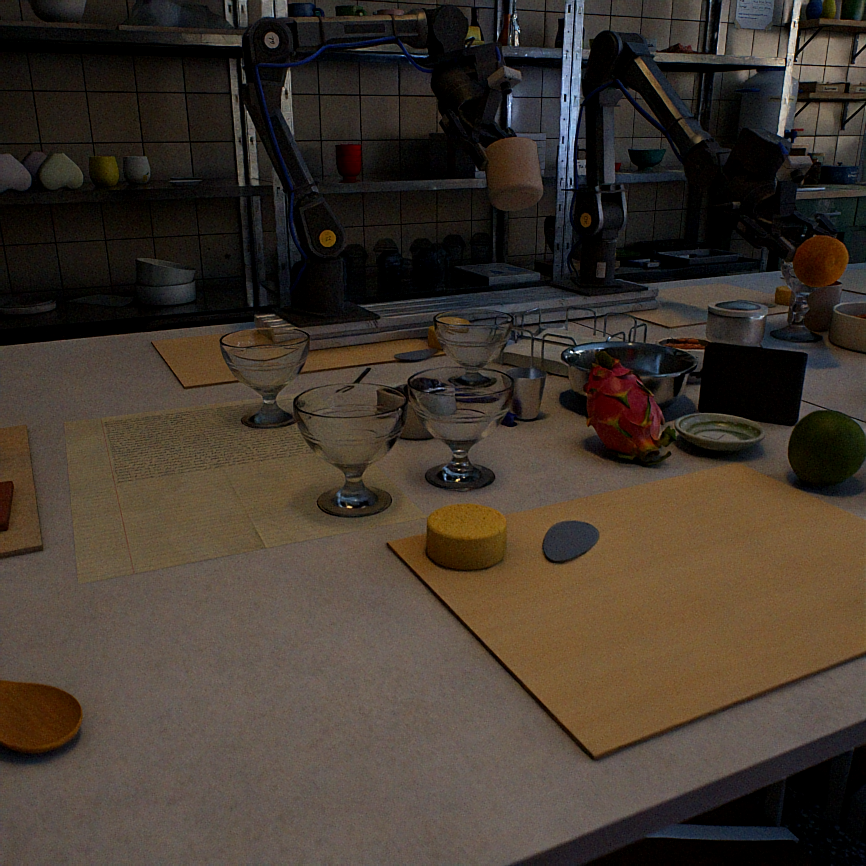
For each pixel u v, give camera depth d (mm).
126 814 437
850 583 648
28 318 2453
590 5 3270
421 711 514
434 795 449
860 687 535
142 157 2567
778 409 998
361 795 449
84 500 805
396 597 639
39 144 2619
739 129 3639
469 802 445
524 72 3238
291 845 418
